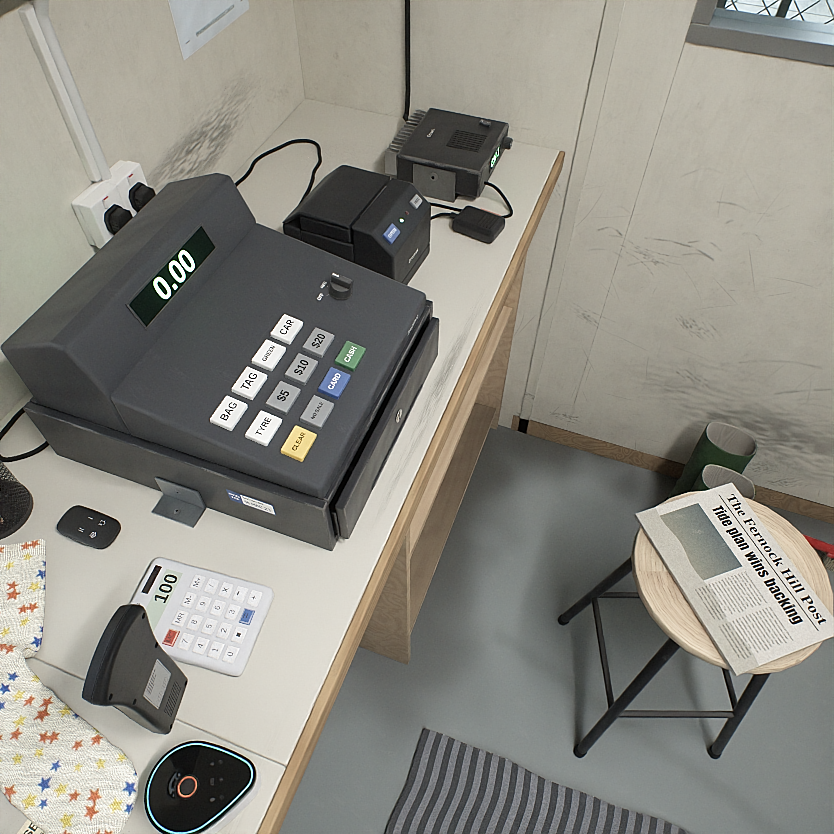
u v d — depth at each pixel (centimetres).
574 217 143.4
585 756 151.0
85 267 79.6
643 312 156.2
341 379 78.7
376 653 164.5
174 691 67.4
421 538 172.4
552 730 154.2
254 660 72.3
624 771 149.2
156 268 76.9
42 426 82.3
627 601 173.2
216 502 81.1
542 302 164.6
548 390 187.6
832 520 186.3
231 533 81.5
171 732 67.9
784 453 174.1
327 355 81.0
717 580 109.3
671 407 175.9
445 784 146.8
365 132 136.6
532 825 142.3
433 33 125.2
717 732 154.3
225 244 86.0
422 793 145.6
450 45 125.8
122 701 56.6
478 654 164.6
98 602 76.1
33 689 69.5
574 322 165.8
